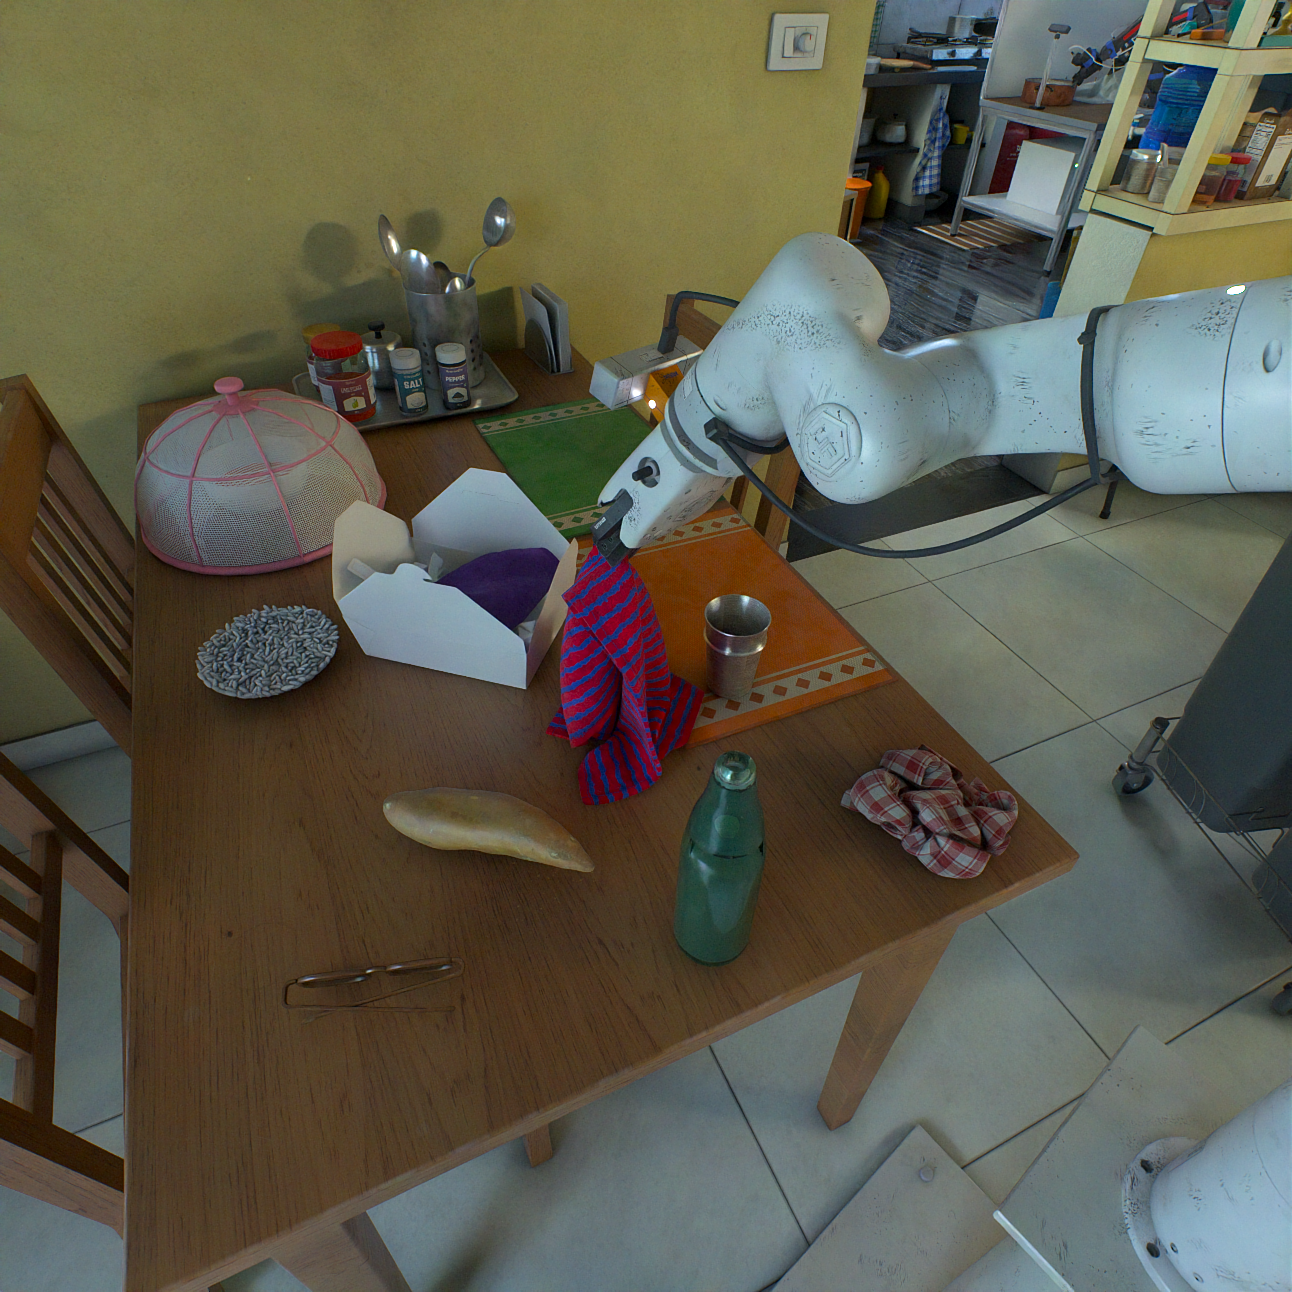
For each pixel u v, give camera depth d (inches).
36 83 44.16
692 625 38.75
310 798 30.69
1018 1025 54.58
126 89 45.83
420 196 55.30
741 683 34.39
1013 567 94.68
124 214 49.18
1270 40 75.81
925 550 18.59
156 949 26.06
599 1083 23.37
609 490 23.06
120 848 63.31
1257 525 102.87
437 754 32.47
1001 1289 29.59
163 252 51.15
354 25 48.32
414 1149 21.97
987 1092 51.35
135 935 26.40
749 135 62.20
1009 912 60.93
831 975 26.03
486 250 55.11
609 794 30.95
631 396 22.06
